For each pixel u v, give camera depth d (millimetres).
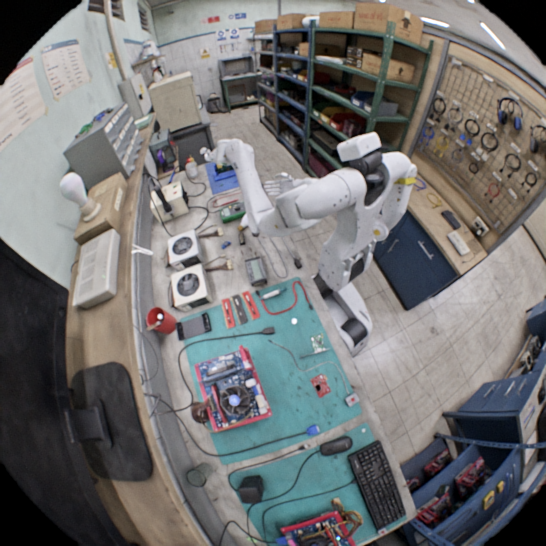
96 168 440
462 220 1192
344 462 548
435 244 1129
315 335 783
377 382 1410
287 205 489
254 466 553
